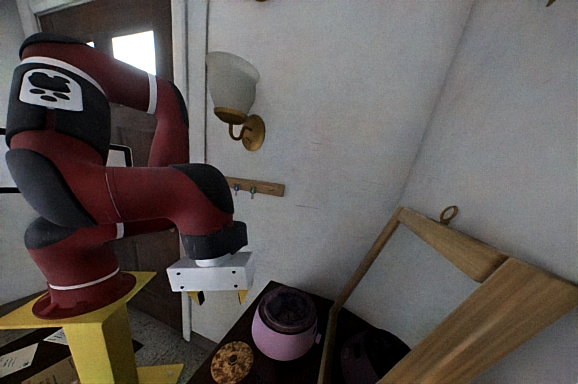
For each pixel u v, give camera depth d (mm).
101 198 176
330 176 565
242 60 412
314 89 520
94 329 528
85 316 458
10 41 888
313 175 583
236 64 413
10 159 164
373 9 432
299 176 600
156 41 663
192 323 1045
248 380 344
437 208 288
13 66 912
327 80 503
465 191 231
